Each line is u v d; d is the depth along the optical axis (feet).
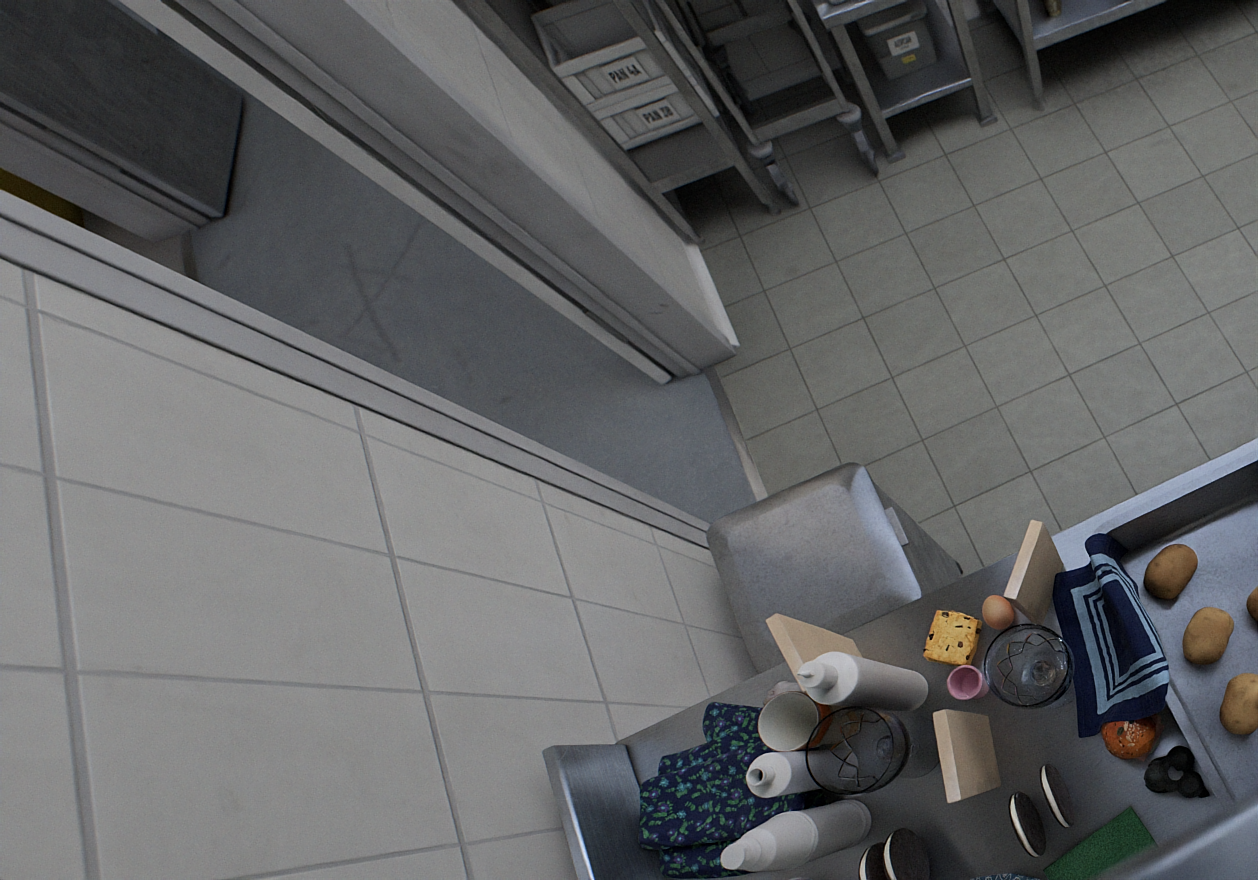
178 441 1.693
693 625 3.439
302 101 3.493
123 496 1.538
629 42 5.220
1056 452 5.922
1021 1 5.881
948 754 1.867
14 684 1.253
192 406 1.762
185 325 1.826
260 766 1.533
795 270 6.428
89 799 1.271
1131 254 6.461
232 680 1.561
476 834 1.911
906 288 6.370
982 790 2.066
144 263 1.793
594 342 6.229
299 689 1.678
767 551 3.492
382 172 3.826
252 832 1.465
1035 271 6.414
